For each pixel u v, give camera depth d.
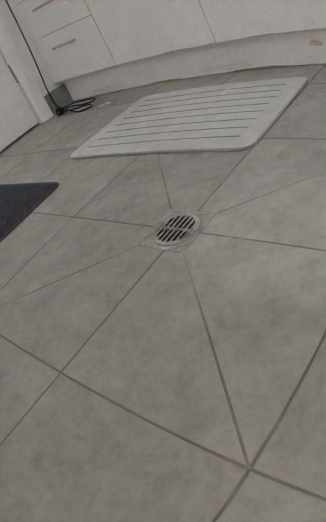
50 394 0.539
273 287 0.533
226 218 0.683
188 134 0.979
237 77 1.219
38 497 0.420
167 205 0.784
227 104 1.041
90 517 0.382
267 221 0.637
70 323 0.636
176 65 1.390
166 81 1.473
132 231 0.763
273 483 0.347
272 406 0.410
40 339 0.635
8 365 0.617
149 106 1.271
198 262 0.628
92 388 0.521
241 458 0.379
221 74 1.301
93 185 0.987
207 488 0.368
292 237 0.588
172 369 0.498
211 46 1.252
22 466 0.462
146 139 1.056
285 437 0.378
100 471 0.424
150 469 0.406
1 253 0.919
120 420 0.468
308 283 0.514
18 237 0.943
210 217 0.699
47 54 1.630
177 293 0.595
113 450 0.440
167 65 1.412
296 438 0.372
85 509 0.391
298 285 0.518
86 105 1.653
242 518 0.331
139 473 0.406
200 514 0.349
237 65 1.254
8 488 0.442
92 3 1.299
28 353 0.621
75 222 0.880
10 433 0.510
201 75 1.365
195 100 1.154
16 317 0.705
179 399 0.462
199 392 0.459
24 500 0.422
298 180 0.686
